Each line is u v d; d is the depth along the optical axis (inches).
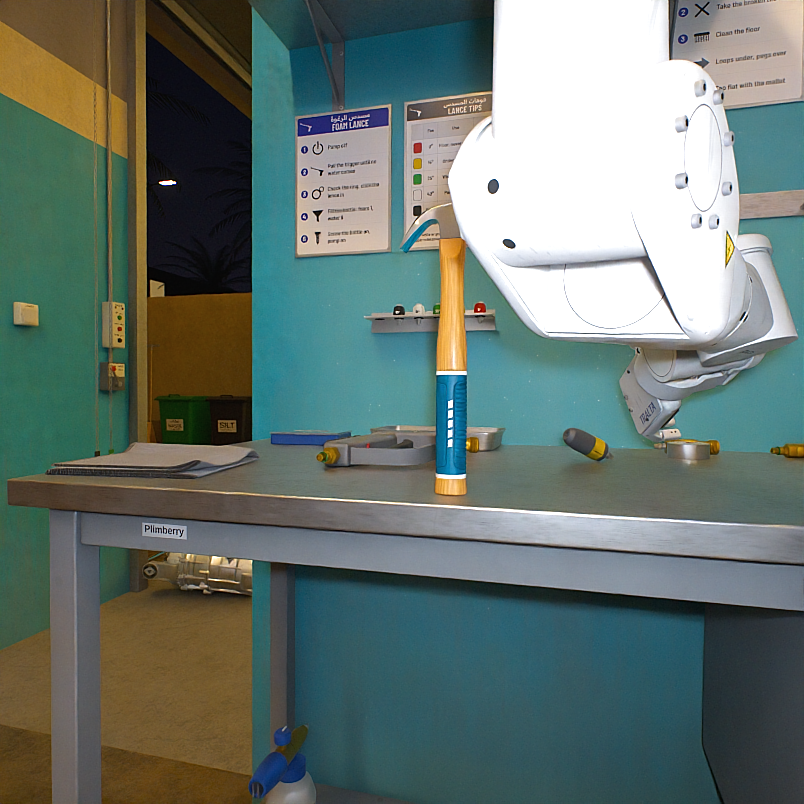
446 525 21.81
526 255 13.23
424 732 49.36
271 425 52.62
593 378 45.12
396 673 49.92
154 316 301.14
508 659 47.33
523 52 11.65
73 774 28.22
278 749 39.84
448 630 48.62
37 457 95.18
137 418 114.20
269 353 52.53
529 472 30.60
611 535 20.24
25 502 27.17
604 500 22.85
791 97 41.00
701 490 25.30
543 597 46.48
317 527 23.23
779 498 23.49
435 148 47.89
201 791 58.19
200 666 84.44
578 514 20.54
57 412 98.79
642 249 11.61
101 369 107.42
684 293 11.89
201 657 87.28
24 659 86.32
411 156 48.45
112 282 110.27
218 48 139.38
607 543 20.28
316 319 51.23
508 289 14.44
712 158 11.40
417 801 49.65
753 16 41.53
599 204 11.12
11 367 90.58
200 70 145.25
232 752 64.47
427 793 49.40
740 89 41.85
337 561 24.63
